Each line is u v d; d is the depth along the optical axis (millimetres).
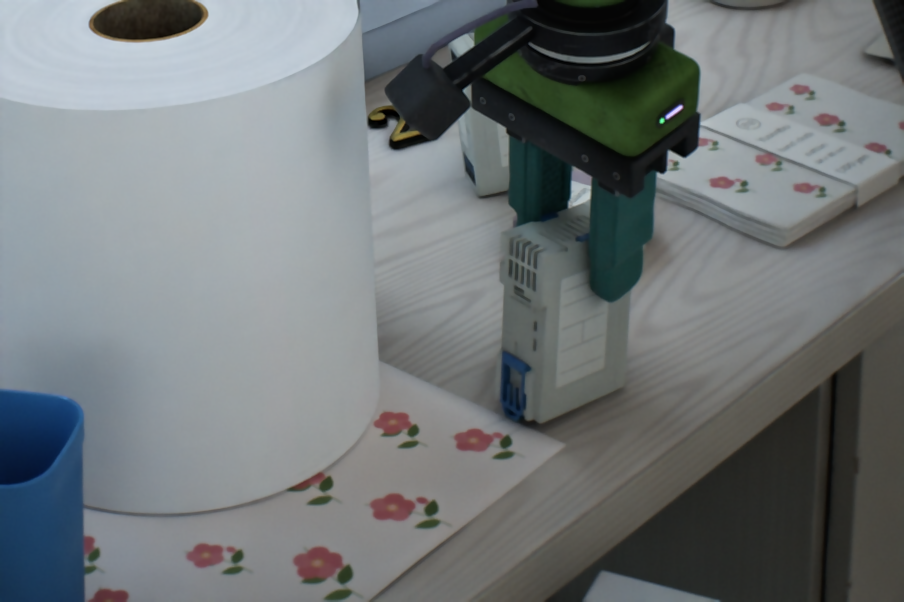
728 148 1161
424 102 820
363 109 913
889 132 1164
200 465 891
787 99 1214
